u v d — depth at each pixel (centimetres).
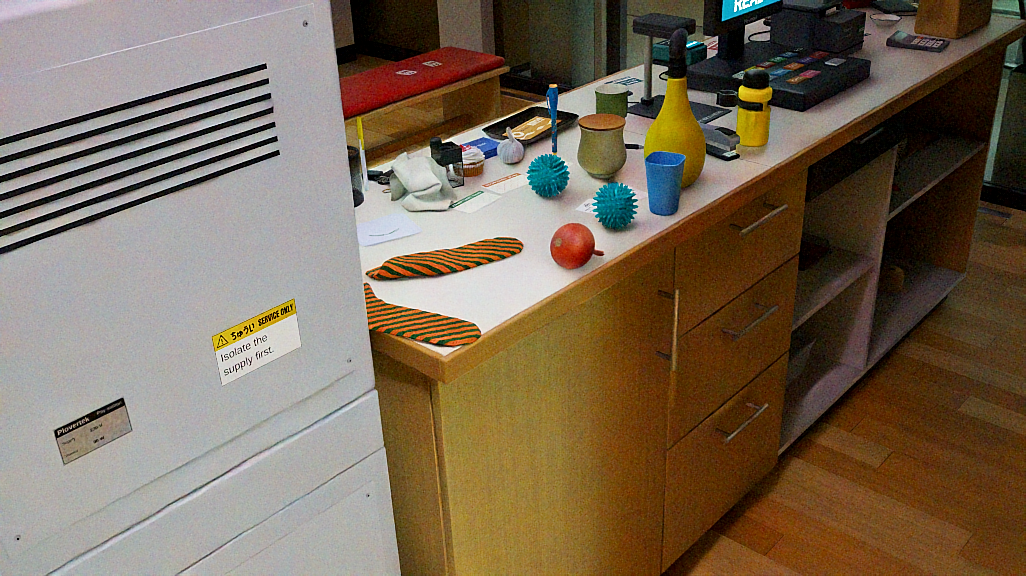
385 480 149.1
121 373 110.3
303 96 117.8
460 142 215.7
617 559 201.2
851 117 221.4
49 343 102.9
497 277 160.1
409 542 166.5
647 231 173.1
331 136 122.9
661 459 202.6
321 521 141.1
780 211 200.0
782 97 227.1
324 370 133.1
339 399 137.1
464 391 148.8
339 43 622.5
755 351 221.1
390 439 158.2
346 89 430.7
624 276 166.5
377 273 159.0
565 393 169.2
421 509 159.8
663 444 201.3
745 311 211.5
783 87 227.2
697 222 179.3
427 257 162.9
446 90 445.2
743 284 207.1
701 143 184.5
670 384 196.1
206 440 121.8
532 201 186.3
